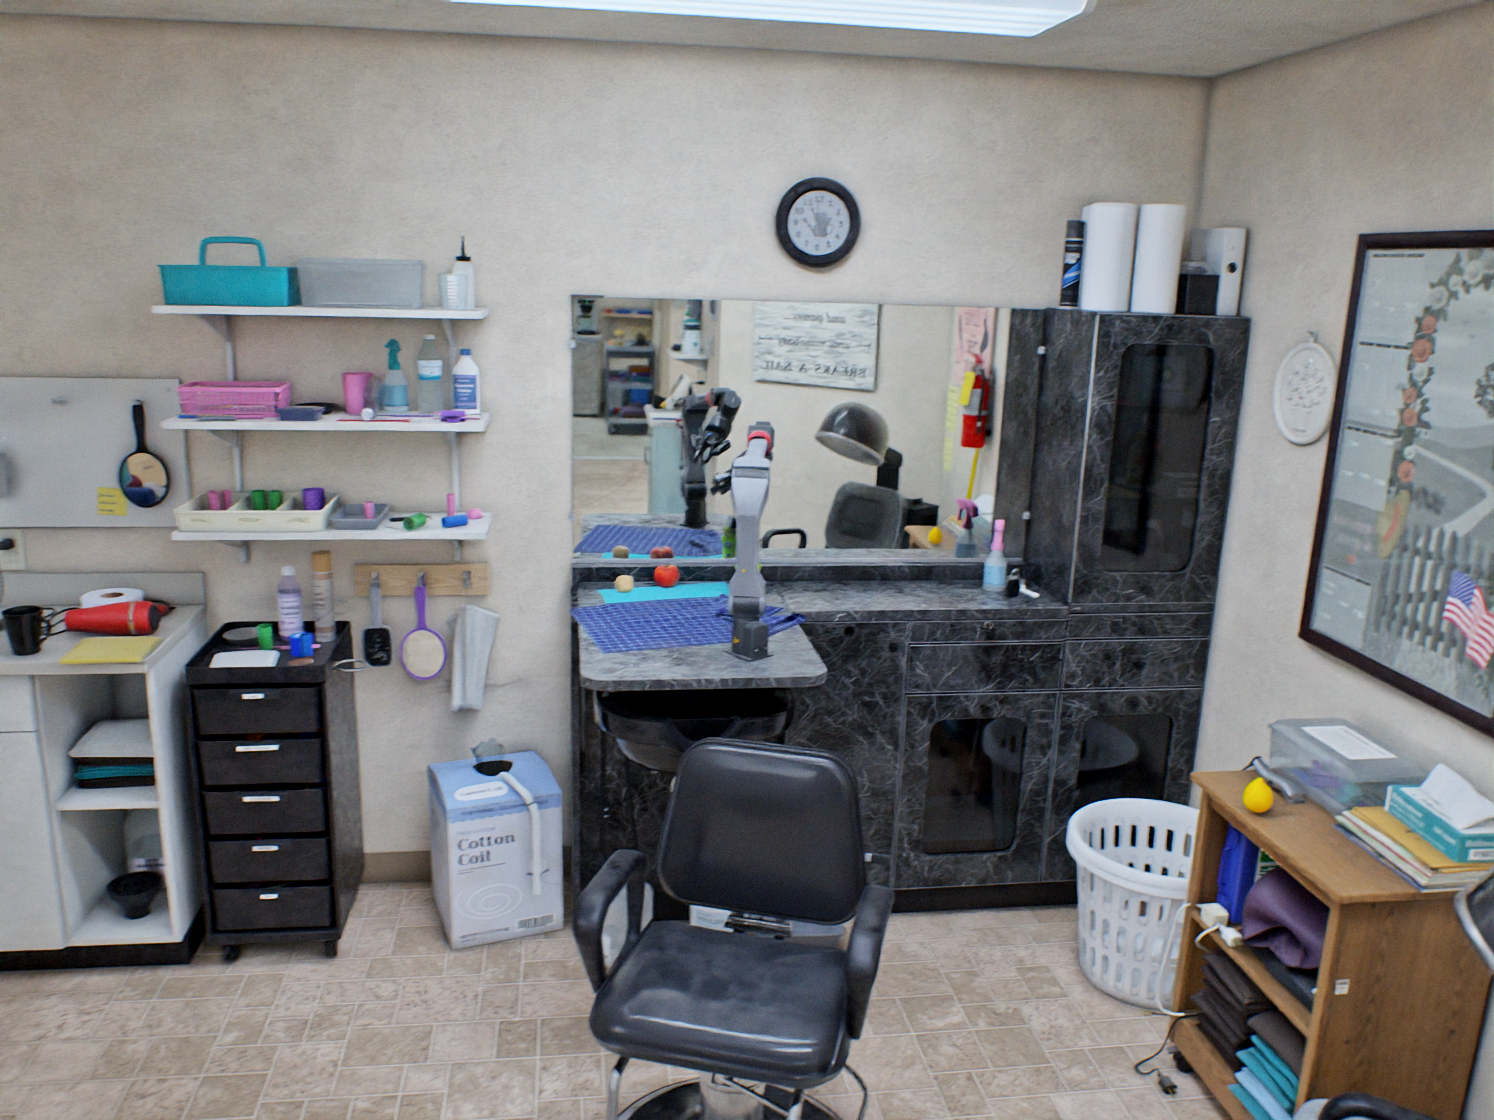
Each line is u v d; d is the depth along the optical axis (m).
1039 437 3.438
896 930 3.365
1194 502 3.257
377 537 3.013
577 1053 2.794
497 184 3.106
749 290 3.265
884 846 3.340
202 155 2.989
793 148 3.189
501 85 3.048
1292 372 2.920
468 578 3.329
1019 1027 2.940
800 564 3.433
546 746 3.504
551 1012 2.946
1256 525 3.106
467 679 3.337
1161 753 3.521
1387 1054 2.274
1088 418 3.116
